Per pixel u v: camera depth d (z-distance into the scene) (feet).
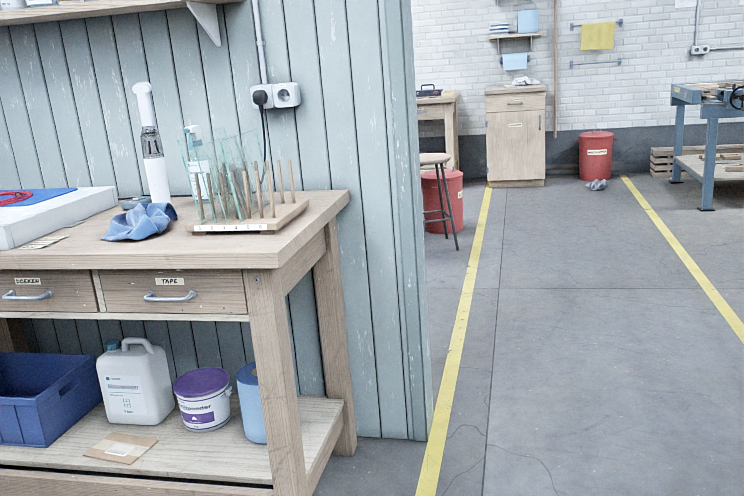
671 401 7.807
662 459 6.768
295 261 5.648
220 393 6.570
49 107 7.150
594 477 6.576
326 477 6.910
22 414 6.488
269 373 5.181
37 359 7.454
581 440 7.194
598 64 19.858
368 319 7.105
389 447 7.345
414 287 6.845
